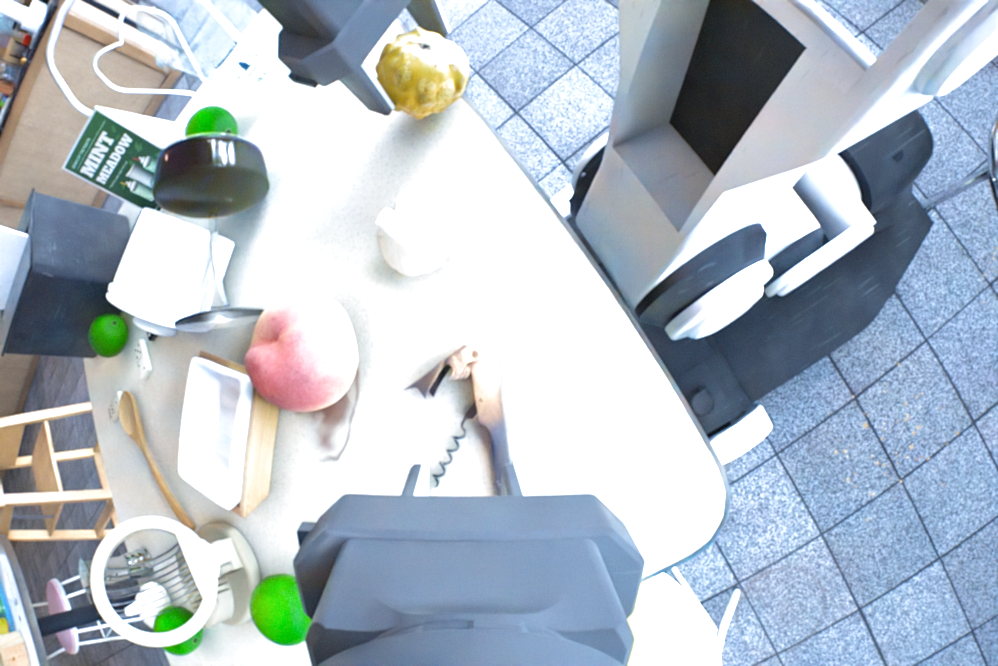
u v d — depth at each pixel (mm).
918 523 636
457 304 303
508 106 1109
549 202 277
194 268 361
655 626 484
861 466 708
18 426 1347
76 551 2460
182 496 452
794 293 659
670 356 739
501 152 293
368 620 101
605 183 345
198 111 398
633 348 250
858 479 709
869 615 663
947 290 629
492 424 280
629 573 138
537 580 116
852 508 710
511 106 1106
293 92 399
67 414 1524
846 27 706
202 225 455
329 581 117
